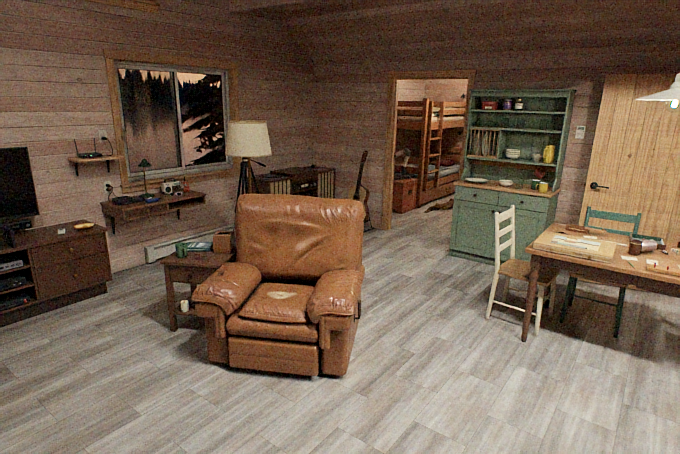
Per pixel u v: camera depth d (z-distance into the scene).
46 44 3.546
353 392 2.647
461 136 8.625
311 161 6.460
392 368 2.891
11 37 3.356
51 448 2.186
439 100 8.738
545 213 4.265
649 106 3.771
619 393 2.684
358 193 5.811
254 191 5.418
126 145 4.293
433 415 2.466
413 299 3.902
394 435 2.313
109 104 4.024
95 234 3.701
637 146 3.879
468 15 4.221
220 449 2.200
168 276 3.160
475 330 3.392
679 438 2.330
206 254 3.258
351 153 6.042
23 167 3.467
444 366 2.924
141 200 4.157
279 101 5.720
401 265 4.702
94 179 4.041
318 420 2.411
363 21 4.853
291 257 3.060
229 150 3.665
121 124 4.130
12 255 3.390
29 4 3.407
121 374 2.776
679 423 2.440
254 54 5.250
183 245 3.155
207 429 2.330
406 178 7.009
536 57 4.400
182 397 2.575
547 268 3.475
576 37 4.038
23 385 2.654
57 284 3.534
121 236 4.350
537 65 4.411
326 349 2.687
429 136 6.916
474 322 3.515
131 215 3.966
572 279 3.419
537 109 4.487
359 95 5.761
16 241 3.374
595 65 4.114
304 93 6.070
